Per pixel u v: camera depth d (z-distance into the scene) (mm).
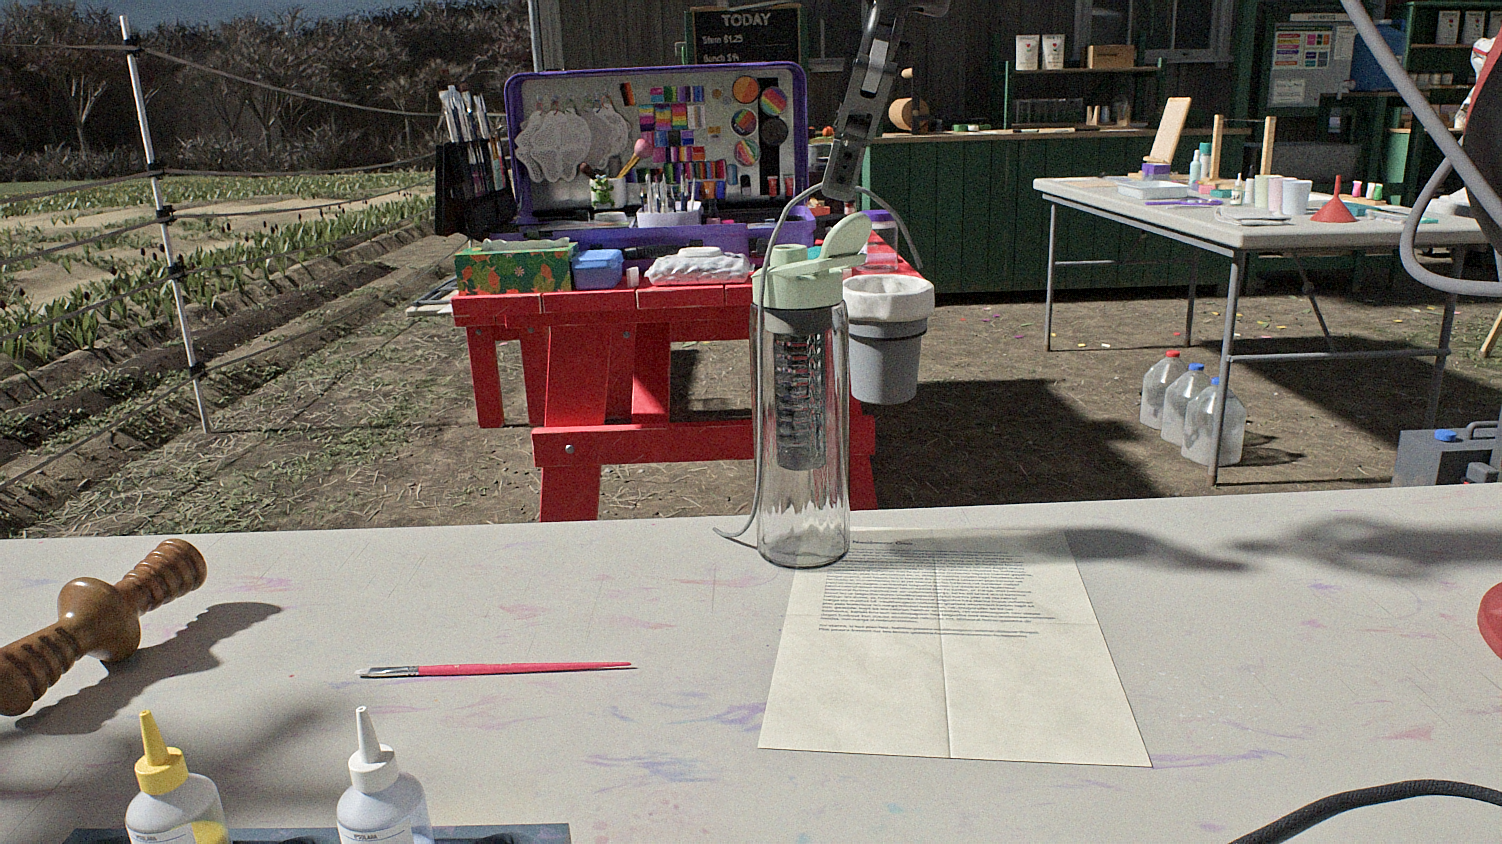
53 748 543
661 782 505
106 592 609
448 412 3707
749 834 466
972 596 681
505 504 2808
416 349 4747
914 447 3140
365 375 4299
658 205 2043
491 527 829
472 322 3264
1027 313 5007
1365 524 765
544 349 3410
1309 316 4736
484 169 2088
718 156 2346
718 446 2299
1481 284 432
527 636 653
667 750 531
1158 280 5228
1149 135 4965
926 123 5121
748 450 2303
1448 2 6387
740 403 3675
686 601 692
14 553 807
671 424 2304
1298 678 568
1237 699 552
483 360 3420
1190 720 536
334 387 4125
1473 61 5727
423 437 3427
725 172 2345
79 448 3198
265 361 4404
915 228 5129
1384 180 5321
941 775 502
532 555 773
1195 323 4668
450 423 3572
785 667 605
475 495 2883
